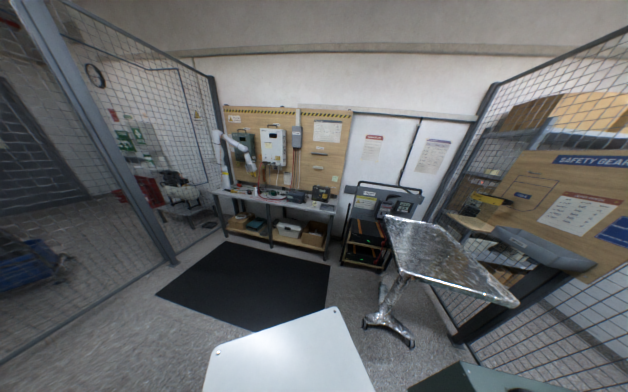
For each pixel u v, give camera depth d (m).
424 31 1.103
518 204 0.846
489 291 0.575
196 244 1.863
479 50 1.062
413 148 1.501
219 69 1.538
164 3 1.360
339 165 1.684
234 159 1.943
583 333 1.179
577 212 0.620
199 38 1.440
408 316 1.265
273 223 2.084
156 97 1.841
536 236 0.739
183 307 1.148
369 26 1.157
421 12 1.061
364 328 1.109
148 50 1.593
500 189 0.962
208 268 1.532
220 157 1.545
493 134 1.199
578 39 0.954
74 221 2.020
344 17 1.162
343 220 2.102
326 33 1.232
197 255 1.690
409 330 1.076
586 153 0.621
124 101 1.970
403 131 1.451
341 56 1.284
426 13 1.058
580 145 1.108
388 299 1.155
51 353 0.811
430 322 1.229
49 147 2.176
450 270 0.673
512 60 1.069
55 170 2.265
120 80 1.836
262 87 1.536
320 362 0.370
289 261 1.763
